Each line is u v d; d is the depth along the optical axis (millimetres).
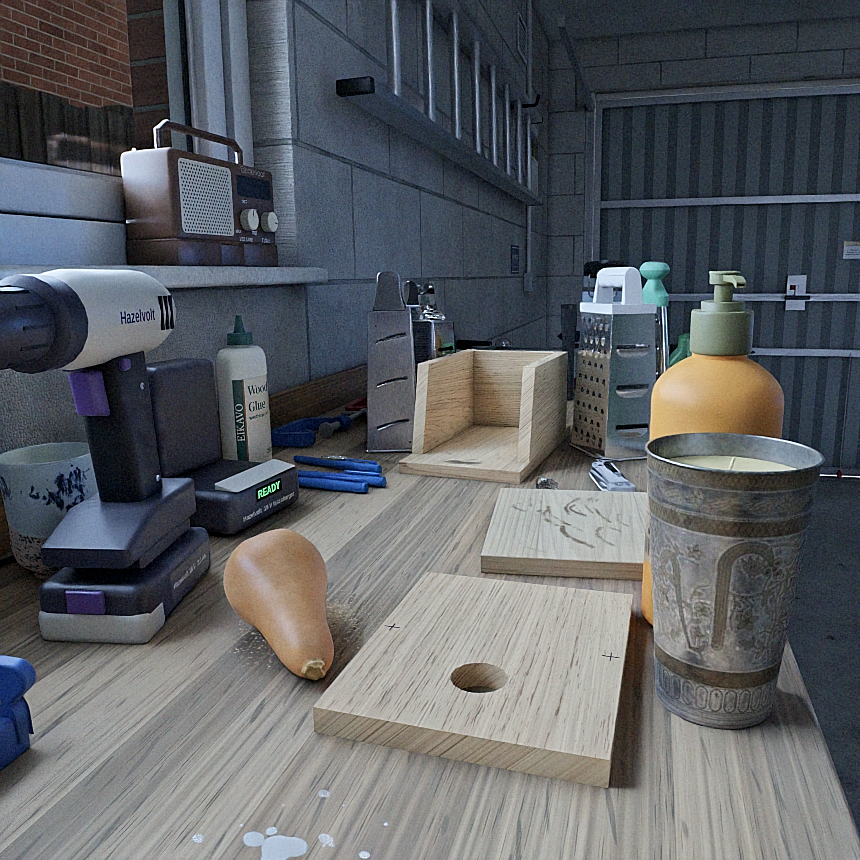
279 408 1118
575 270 4153
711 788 327
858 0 3287
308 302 1239
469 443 962
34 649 465
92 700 407
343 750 362
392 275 947
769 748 354
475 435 1009
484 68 2345
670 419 442
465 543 644
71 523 485
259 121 1164
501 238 2852
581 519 655
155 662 448
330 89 1284
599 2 3359
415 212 1787
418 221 1813
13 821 311
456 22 1835
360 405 1292
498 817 314
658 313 1008
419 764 350
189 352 918
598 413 923
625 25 3680
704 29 3719
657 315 1009
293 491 749
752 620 352
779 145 3809
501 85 2561
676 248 4060
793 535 344
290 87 1141
